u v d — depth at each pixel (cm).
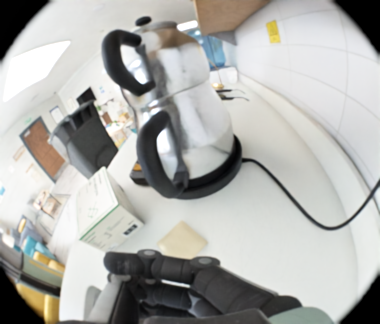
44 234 135.1
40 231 143.6
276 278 10.2
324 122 17.3
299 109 24.4
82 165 115.6
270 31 21.2
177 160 18.4
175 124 16.2
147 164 11.3
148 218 22.7
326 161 16.8
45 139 254.4
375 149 5.1
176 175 19.4
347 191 10.7
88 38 121.8
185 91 14.8
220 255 15.2
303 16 6.9
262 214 17.6
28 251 50.3
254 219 17.5
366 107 5.3
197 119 16.4
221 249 15.8
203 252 16.1
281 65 26.3
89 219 15.8
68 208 174.2
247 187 21.8
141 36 10.3
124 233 19.2
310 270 8.6
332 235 10.0
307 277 8.1
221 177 21.2
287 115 30.5
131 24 160.8
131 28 181.9
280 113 34.9
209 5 17.0
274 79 34.6
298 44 14.4
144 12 128.6
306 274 8.5
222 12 22.3
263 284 10.3
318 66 12.6
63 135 87.2
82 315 6.6
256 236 15.5
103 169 25.3
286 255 11.9
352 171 9.7
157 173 11.9
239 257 14.2
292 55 18.9
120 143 288.8
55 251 104.6
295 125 27.4
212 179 21.8
